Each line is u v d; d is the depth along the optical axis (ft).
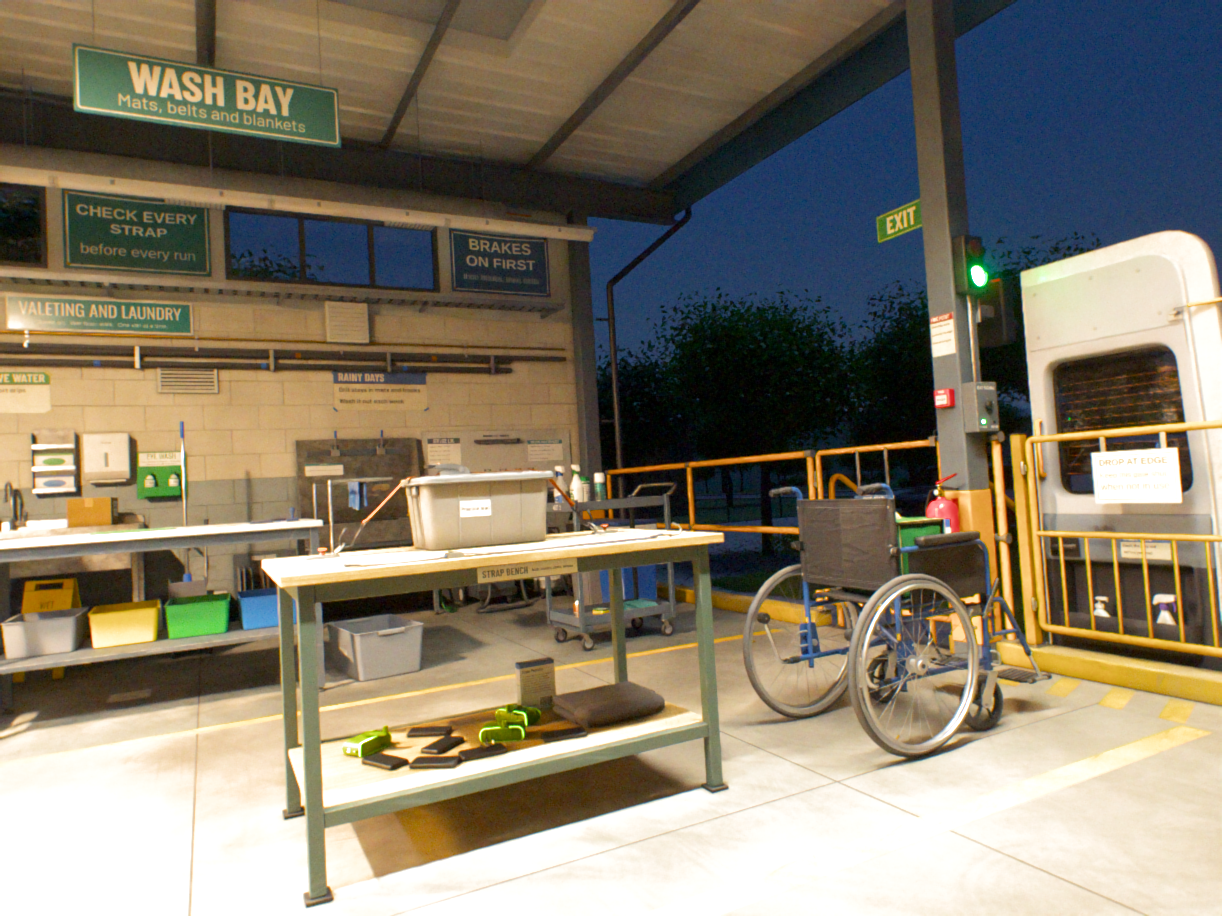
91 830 7.934
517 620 19.285
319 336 21.906
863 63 19.308
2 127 18.527
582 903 5.994
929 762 8.441
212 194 16.873
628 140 24.006
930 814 7.173
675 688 12.073
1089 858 6.222
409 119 21.781
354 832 7.518
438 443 23.210
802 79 20.299
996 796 7.477
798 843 6.763
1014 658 12.179
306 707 6.280
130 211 20.153
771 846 6.737
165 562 19.854
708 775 8.056
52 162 17.429
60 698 13.816
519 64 19.276
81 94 11.097
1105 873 5.984
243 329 21.024
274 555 20.958
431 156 23.040
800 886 6.055
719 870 6.376
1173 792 7.340
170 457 20.008
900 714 10.147
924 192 12.952
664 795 7.970
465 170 23.759
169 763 9.901
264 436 21.096
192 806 8.419
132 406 19.736
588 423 24.856
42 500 18.764
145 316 19.949
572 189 25.398
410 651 14.206
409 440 22.798
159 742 10.828
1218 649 9.893
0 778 9.705
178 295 20.596
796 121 21.520
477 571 7.007
